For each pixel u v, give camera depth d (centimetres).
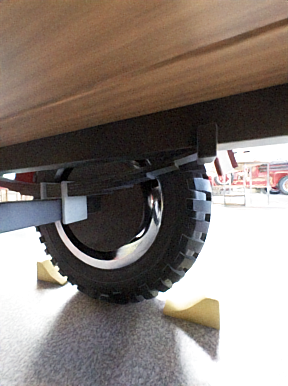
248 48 13.6
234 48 13.5
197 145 21.2
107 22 11.2
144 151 24.7
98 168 45.9
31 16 10.7
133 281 41.5
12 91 18.4
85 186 29.1
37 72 15.6
